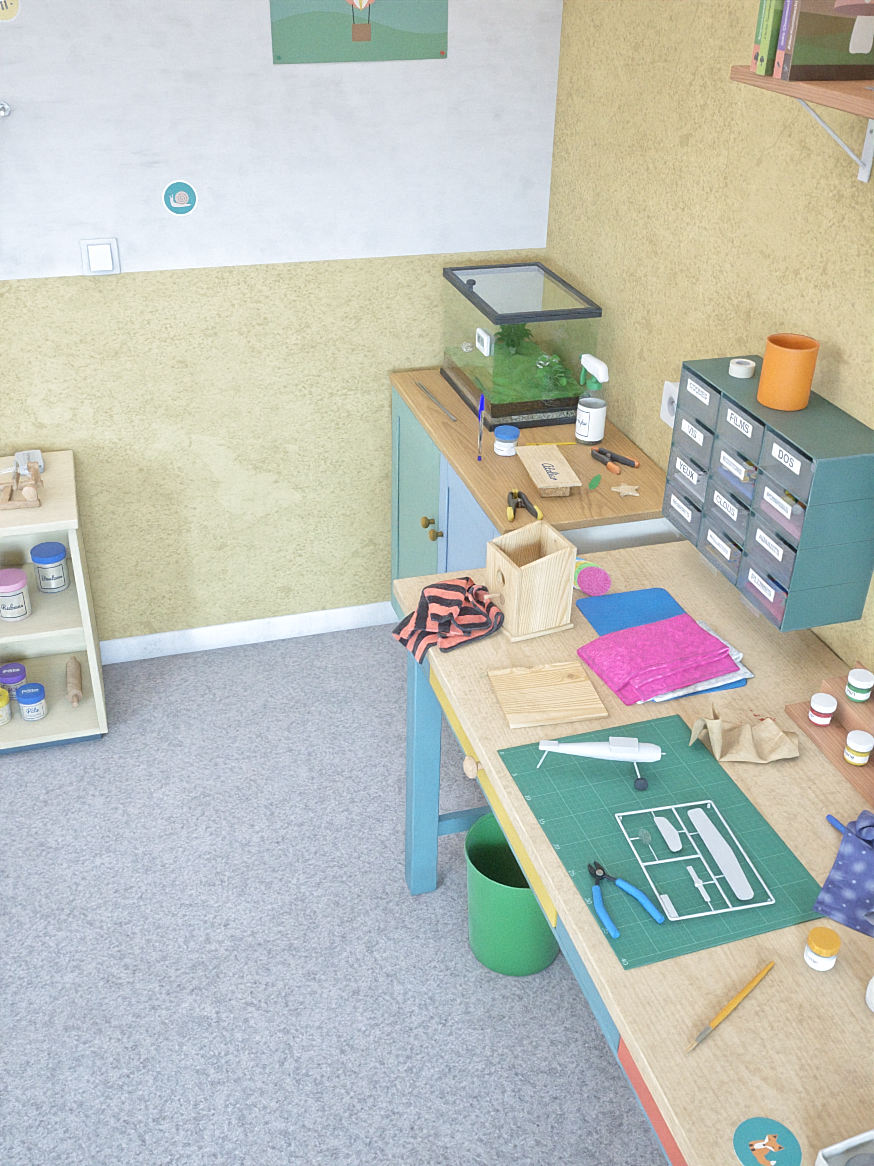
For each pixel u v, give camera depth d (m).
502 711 1.756
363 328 2.855
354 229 2.723
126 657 3.118
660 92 2.231
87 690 2.910
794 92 1.500
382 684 3.061
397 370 2.939
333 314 2.814
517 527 2.190
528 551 1.978
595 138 2.534
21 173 2.450
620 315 2.533
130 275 2.625
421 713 2.168
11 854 2.489
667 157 2.240
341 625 3.273
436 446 2.569
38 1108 1.969
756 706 1.783
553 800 1.582
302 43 2.481
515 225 2.836
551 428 2.602
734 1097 1.195
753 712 1.770
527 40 2.619
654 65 2.239
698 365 1.970
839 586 1.787
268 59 2.480
